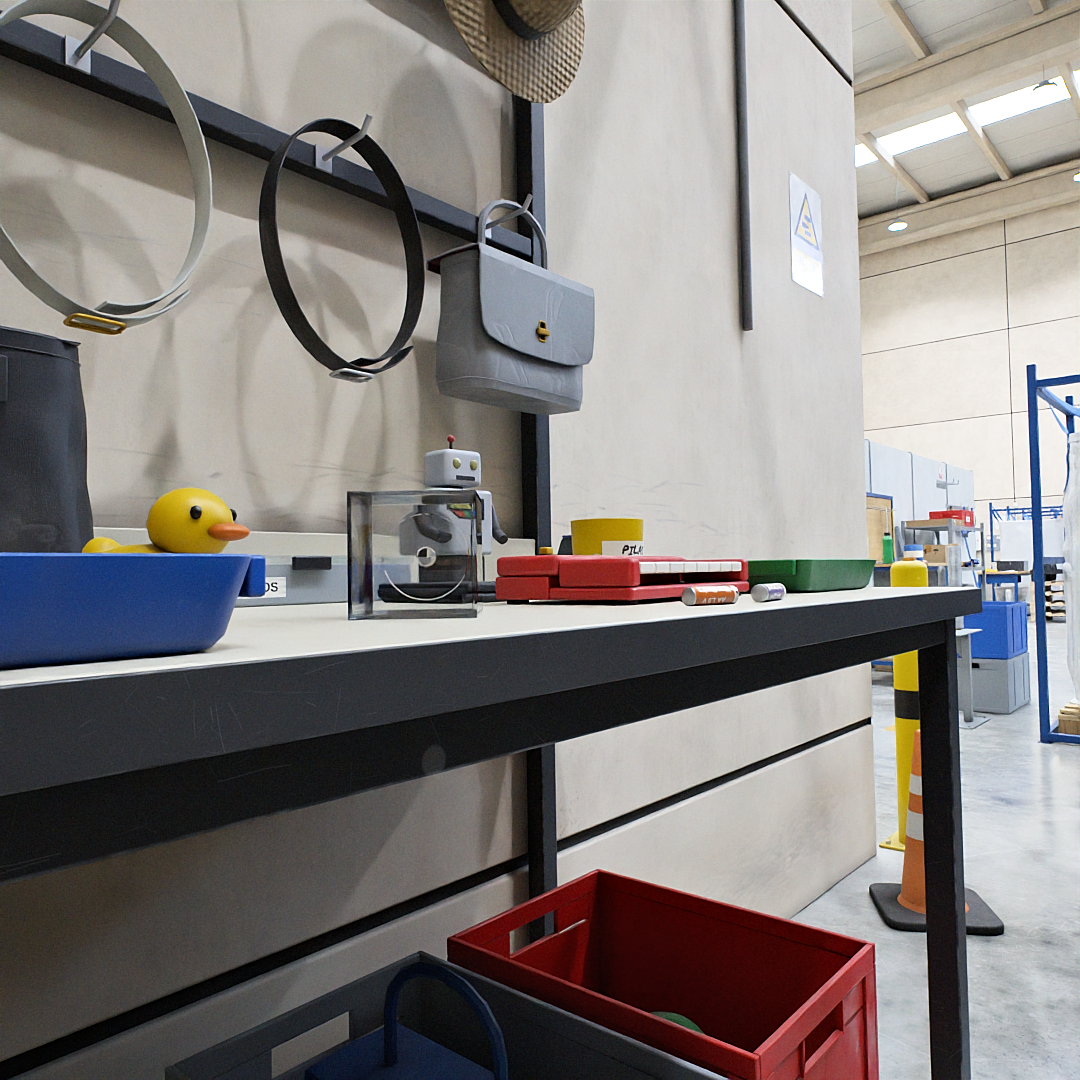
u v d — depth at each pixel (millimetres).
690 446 1835
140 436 937
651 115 1763
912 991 1759
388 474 1200
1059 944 1964
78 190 896
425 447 1255
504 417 1388
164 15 975
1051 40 13640
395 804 1189
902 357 21432
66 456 633
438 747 377
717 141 1978
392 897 1179
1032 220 19576
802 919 2128
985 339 20187
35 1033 838
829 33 2536
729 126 2026
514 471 1402
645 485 1697
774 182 2206
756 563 872
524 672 380
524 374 1205
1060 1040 1569
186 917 957
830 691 2367
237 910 1004
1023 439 19631
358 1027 898
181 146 984
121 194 930
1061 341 19162
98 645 269
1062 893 2266
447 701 344
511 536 1391
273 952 1039
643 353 1708
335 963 1104
